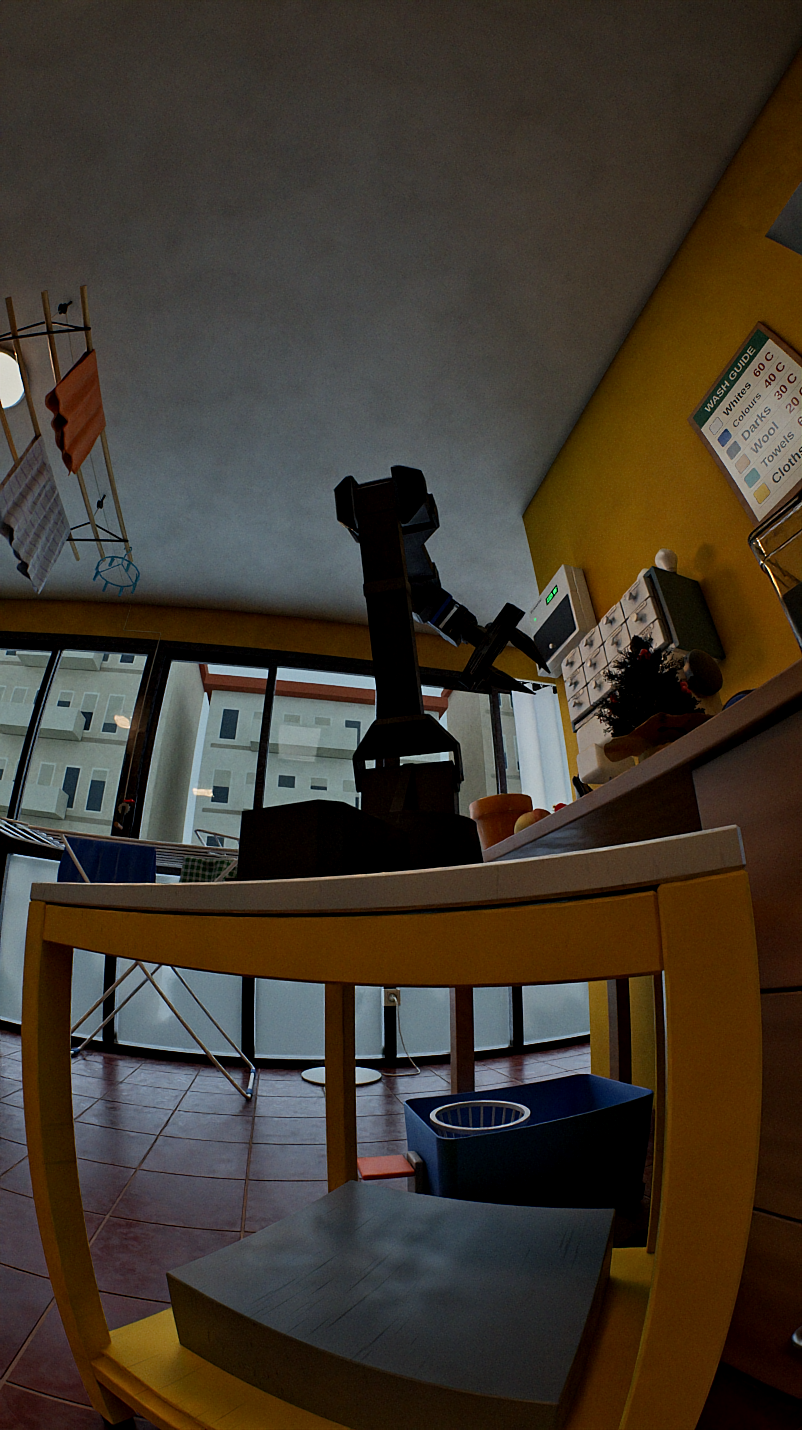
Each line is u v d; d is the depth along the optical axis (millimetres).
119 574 2471
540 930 169
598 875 166
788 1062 285
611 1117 701
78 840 1725
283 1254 302
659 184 760
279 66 449
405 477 482
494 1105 843
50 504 1542
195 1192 720
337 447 1872
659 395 1215
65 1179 239
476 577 2653
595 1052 1316
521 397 1640
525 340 1407
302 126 664
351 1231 358
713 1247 92
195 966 231
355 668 2921
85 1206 545
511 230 1016
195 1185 752
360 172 834
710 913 143
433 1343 183
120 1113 1085
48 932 304
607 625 1250
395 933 193
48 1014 290
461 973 176
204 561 2456
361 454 1911
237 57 391
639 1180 662
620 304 1218
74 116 414
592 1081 932
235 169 771
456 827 420
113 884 281
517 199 909
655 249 990
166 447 1772
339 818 291
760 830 374
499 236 1041
